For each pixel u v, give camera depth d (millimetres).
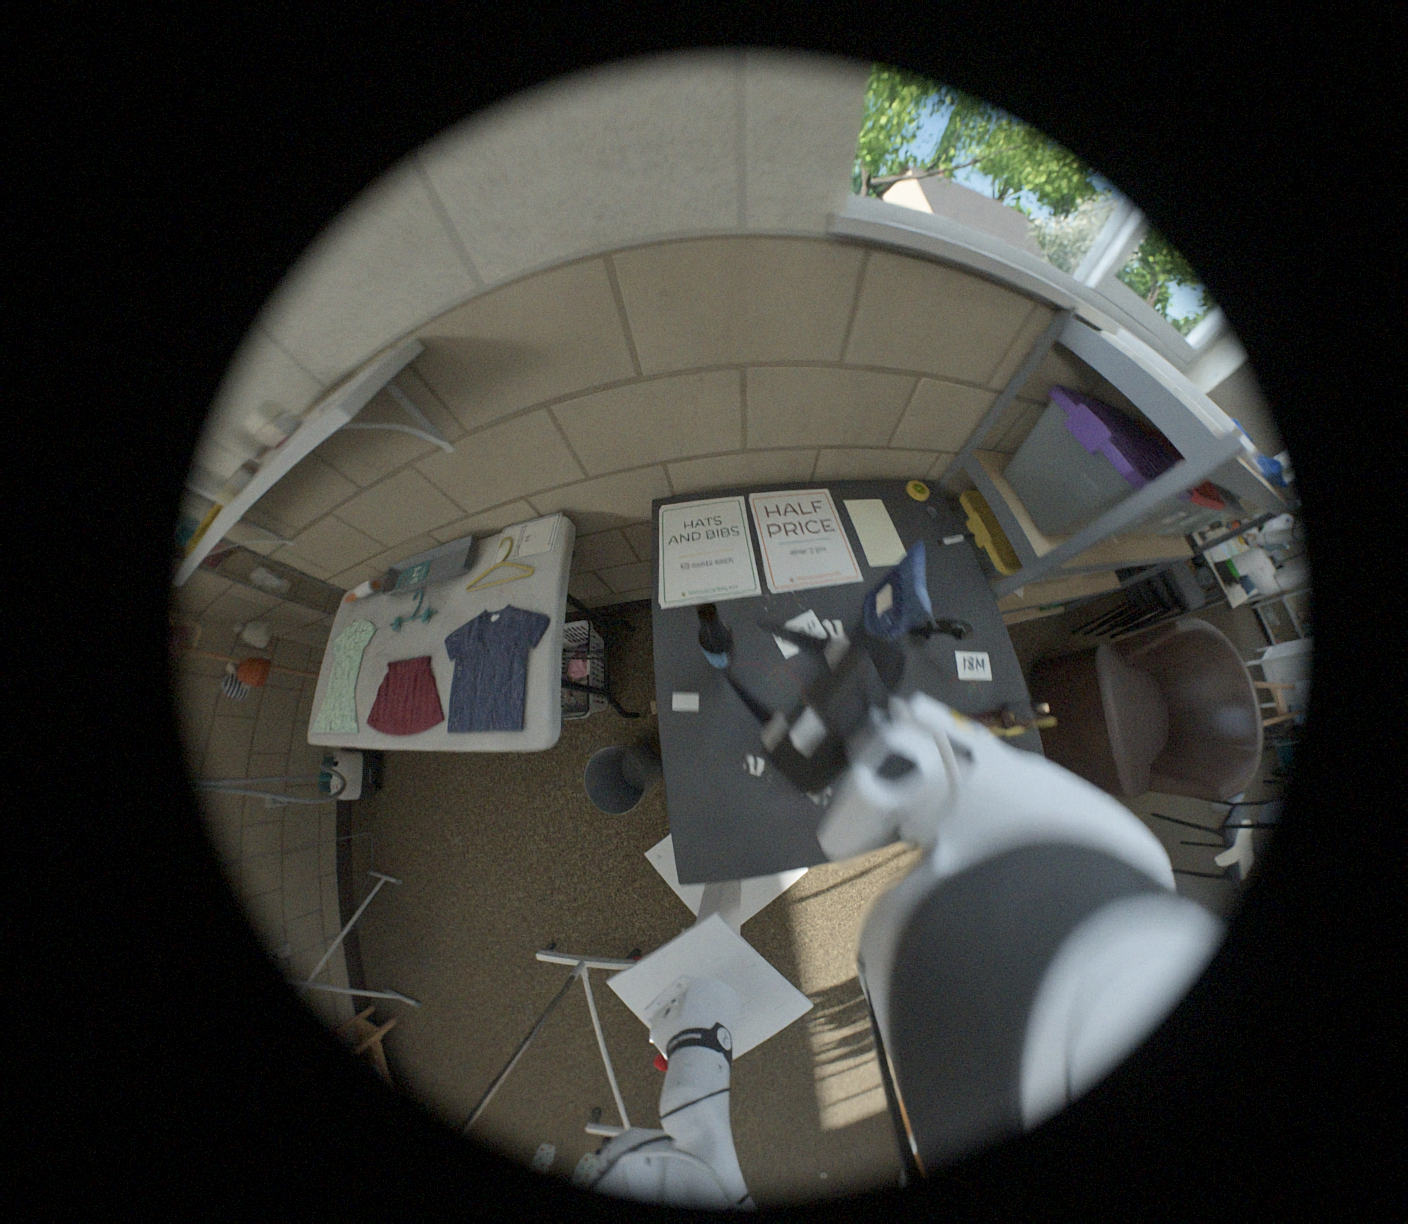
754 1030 323
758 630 529
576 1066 552
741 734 467
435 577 555
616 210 168
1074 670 896
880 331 348
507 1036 572
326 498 333
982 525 623
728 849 400
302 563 434
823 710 135
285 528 321
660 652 517
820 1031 663
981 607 542
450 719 456
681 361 384
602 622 958
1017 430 527
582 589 1071
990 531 631
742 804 427
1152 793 865
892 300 296
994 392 436
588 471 565
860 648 204
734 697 488
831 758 169
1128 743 645
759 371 420
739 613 541
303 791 667
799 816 418
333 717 443
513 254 176
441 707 472
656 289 269
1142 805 854
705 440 555
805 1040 648
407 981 588
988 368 385
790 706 481
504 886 879
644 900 904
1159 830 772
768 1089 543
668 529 611
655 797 1061
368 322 154
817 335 360
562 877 921
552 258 197
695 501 640
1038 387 400
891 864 938
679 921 875
